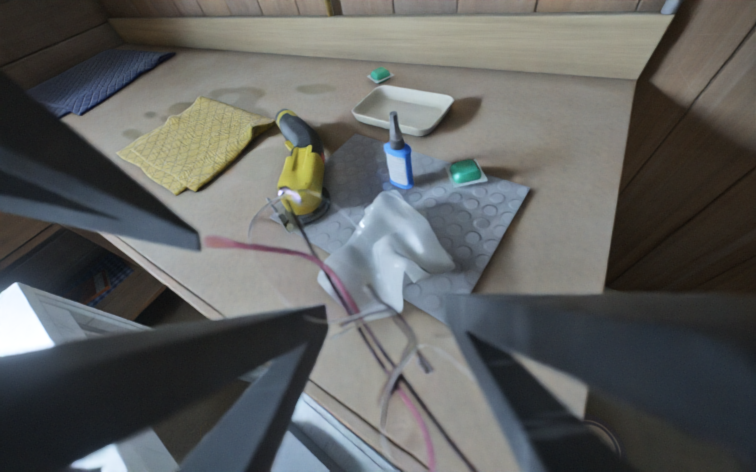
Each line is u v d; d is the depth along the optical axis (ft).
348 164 1.448
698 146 1.622
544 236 1.024
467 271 0.976
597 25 1.398
